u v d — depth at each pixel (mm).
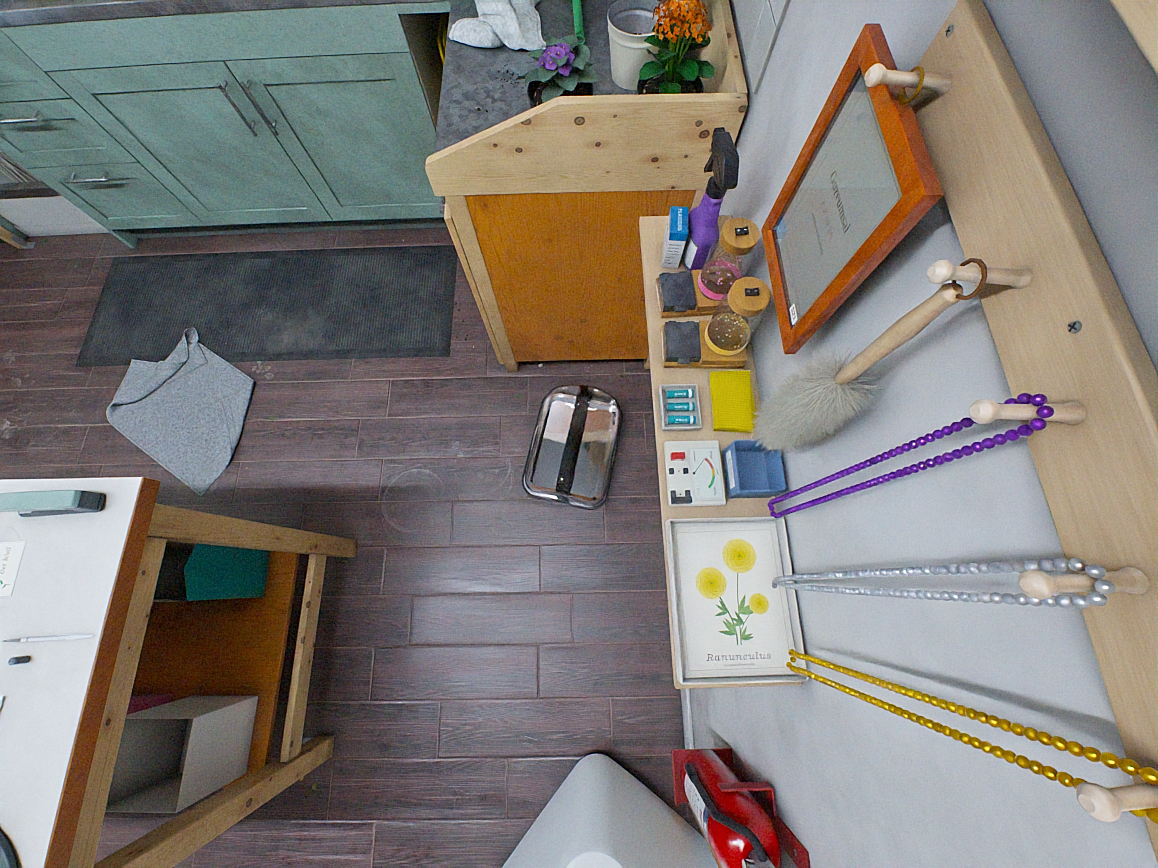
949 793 388
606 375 1785
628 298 1336
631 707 1432
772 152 716
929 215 400
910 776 436
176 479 1676
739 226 699
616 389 1766
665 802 1352
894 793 459
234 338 1851
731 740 981
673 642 673
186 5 1154
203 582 1114
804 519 643
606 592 1540
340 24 1215
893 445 456
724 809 720
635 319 1446
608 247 1128
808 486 528
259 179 1693
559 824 1129
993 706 345
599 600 1531
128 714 1046
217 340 1849
